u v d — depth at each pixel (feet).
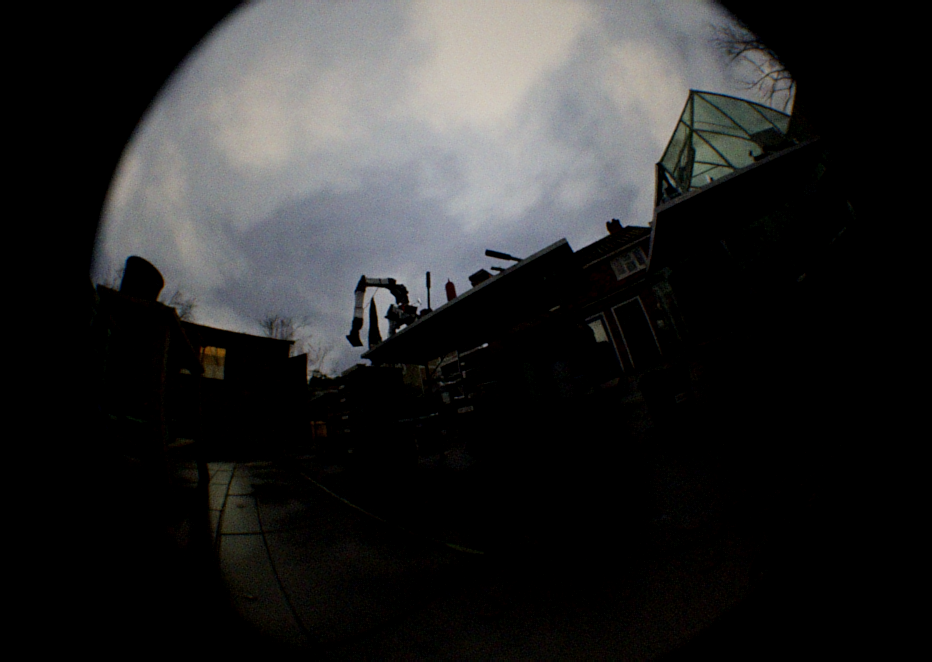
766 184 1.323
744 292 1.540
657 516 0.910
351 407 5.325
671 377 2.431
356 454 4.935
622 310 21.418
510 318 4.817
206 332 6.886
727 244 3.273
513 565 0.958
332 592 0.544
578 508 1.509
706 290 3.496
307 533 1.275
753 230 2.765
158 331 0.901
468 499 2.362
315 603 0.376
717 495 0.695
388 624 0.394
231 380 7.579
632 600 0.341
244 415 7.540
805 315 1.604
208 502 0.916
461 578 0.884
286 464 4.846
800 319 1.719
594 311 23.167
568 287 3.997
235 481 2.175
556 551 1.002
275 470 3.861
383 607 0.529
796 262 0.976
